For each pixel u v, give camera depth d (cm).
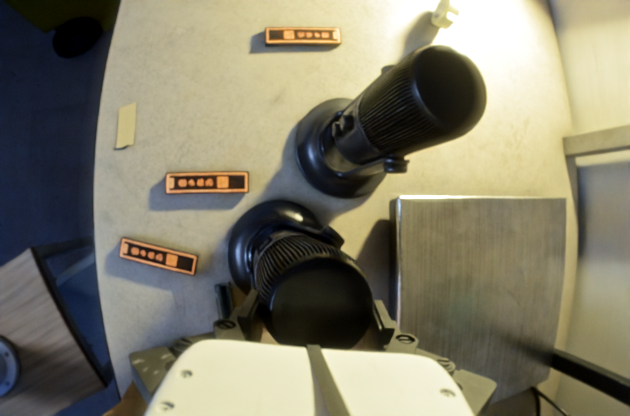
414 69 17.9
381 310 17.7
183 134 36.9
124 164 35.4
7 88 101.8
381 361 11.5
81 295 89.9
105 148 34.8
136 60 35.3
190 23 36.7
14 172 103.4
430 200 38.4
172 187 35.9
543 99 48.7
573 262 50.5
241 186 37.6
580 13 45.3
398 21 42.7
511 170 46.6
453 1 38.6
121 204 35.4
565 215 43.9
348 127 28.2
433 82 18.1
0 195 101.9
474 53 45.4
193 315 37.2
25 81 103.6
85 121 111.6
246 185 37.7
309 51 40.0
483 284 40.2
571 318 52.2
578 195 52.0
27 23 103.0
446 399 9.0
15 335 43.8
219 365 10.1
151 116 36.0
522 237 41.7
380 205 42.0
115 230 35.2
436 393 9.4
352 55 41.2
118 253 35.3
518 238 41.5
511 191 46.6
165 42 36.1
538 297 42.7
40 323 45.1
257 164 38.8
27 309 44.5
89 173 112.7
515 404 48.2
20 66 102.8
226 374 9.5
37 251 46.9
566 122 50.1
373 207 41.8
